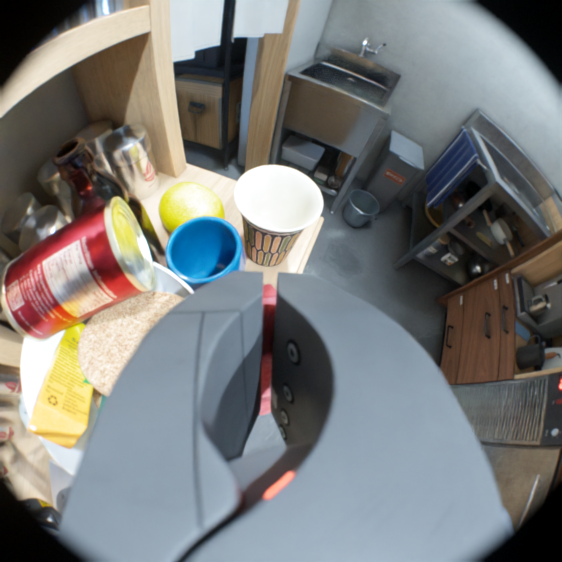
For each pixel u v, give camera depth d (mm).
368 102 685
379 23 572
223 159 1335
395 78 780
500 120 666
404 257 1150
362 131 807
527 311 610
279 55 589
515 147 674
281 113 864
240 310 56
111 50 139
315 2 458
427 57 623
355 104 709
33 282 94
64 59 70
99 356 118
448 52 543
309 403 57
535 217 566
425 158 1122
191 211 246
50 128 194
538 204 651
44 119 173
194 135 1127
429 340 1116
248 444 801
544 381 398
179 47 246
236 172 1307
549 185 669
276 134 974
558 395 316
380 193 1228
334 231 1259
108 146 219
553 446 253
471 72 562
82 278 108
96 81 183
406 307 1164
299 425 68
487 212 954
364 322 54
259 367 84
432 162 1119
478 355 758
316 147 1157
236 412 68
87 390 128
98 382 104
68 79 166
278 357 79
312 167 1166
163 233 300
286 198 267
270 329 96
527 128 587
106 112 237
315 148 1152
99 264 111
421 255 1102
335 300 66
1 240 188
